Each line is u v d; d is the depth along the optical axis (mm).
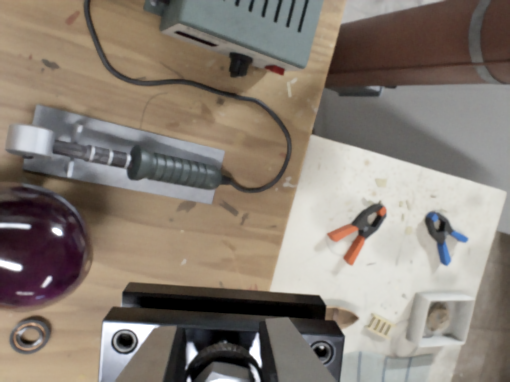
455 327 735
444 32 452
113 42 427
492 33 405
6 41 390
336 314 612
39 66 404
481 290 1989
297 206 572
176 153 469
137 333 143
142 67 443
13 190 341
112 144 440
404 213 653
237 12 399
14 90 399
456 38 440
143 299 171
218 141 490
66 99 419
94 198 445
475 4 428
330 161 581
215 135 487
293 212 571
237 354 126
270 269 547
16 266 317
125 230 463
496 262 2000
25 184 356
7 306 332
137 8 431
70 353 460
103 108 434
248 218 522
